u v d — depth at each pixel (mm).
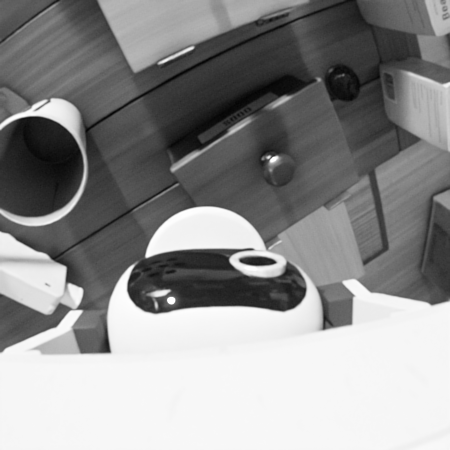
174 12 170
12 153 207
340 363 60
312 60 268
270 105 221
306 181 257
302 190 260
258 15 184
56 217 194
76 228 284
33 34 194
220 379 60
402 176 1370
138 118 254
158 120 260
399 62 272
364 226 1450
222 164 230
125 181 277
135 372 63
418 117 266
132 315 94
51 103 200
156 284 98
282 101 219
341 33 261
